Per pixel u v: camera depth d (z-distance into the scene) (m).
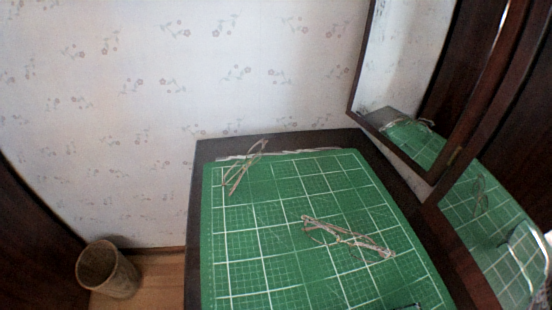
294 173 0.408
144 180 0.626
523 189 0.144
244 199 0.356
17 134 0.385
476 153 0.213
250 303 0.229
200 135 0.558
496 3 0.125
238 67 0.452
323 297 0.235
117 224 0.762
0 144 0.378
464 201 0.234
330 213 0.338
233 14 0.368
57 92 0.365
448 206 0.264
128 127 0.489
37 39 0.267
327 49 0.455
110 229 0.779
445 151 0.266
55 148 0.461
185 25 0.363
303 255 0.282
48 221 0.580
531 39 0.106
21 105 0.342
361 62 0.384
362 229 0.313
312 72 0.493
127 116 0.468
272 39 0.421
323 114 0.588
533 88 0.119
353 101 0.443
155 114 0.485
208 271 0.258
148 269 0.891
